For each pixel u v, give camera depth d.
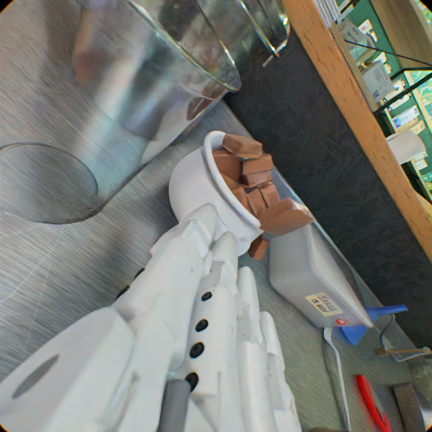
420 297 0.572
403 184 0.419
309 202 0.491
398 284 0.565
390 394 0.464
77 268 0.139
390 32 1.314
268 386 0.055
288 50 0.342
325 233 0.507
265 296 0.289
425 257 0.497
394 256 0.517
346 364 0.374
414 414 0.430
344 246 0.538
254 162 0.219
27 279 0.119
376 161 0.407
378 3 1.242
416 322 0.632
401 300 0.596
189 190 0.185
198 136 0.379
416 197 0.428
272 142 0.433
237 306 0.062
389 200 0.440
